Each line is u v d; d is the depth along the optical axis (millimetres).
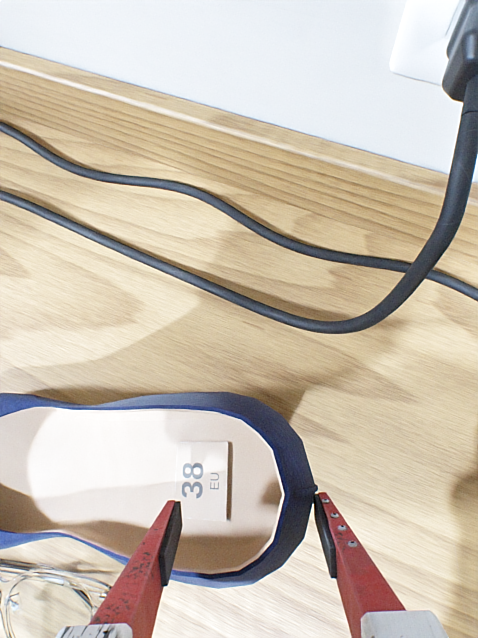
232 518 186
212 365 279
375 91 214
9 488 255
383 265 284
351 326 220
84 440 244
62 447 252
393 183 244
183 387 276
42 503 248
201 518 189
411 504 246
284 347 279
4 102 336
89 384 282
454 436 255
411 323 277
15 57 291
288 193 295
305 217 306
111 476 224
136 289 299
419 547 239
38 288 306
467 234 259
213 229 309
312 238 300
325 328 240
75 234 316
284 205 310
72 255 311
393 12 177
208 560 181
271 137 256
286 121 257
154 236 311
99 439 237
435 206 248
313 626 232
